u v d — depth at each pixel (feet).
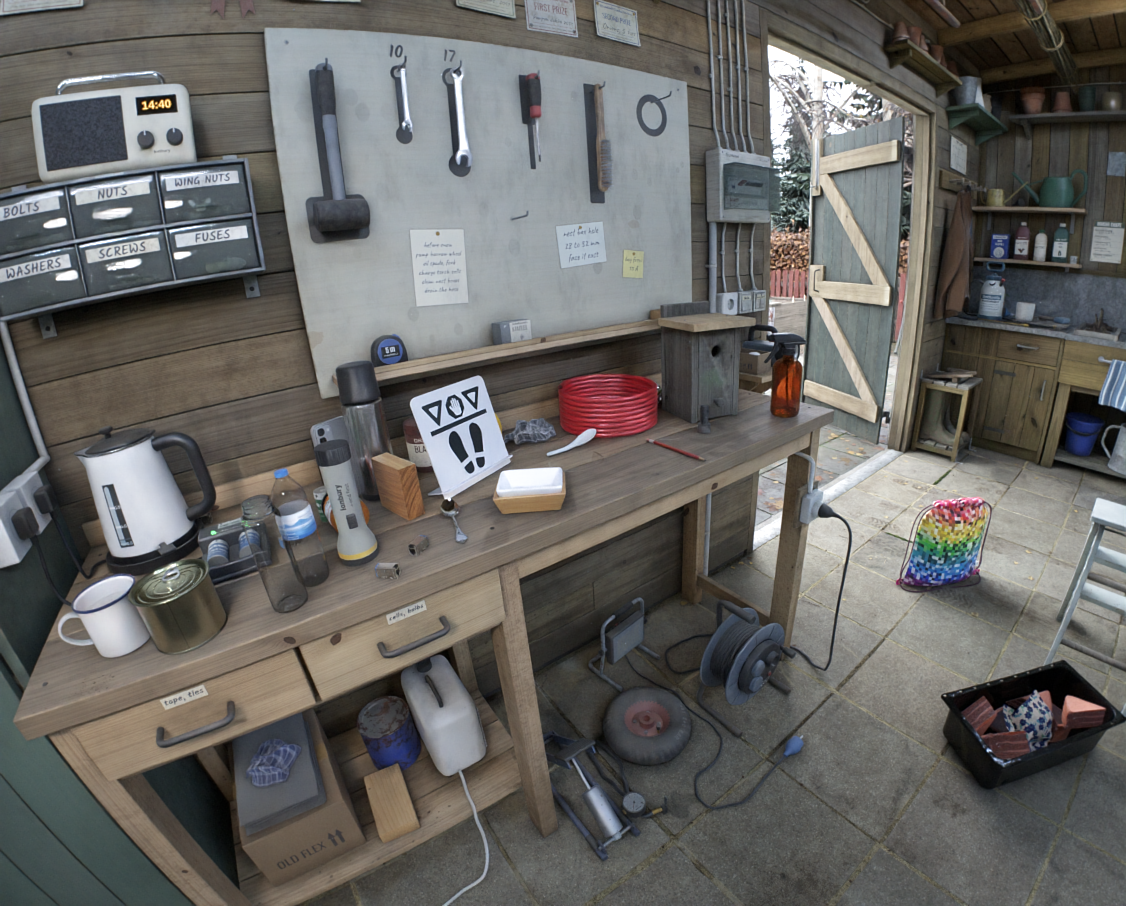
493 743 3.925
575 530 2.754
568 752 3.639
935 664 4.811
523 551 2.581
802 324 23.374
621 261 4.427
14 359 2.143
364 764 3.727
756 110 5.027
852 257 10.263
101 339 2.461
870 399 10.370
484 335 3.860
